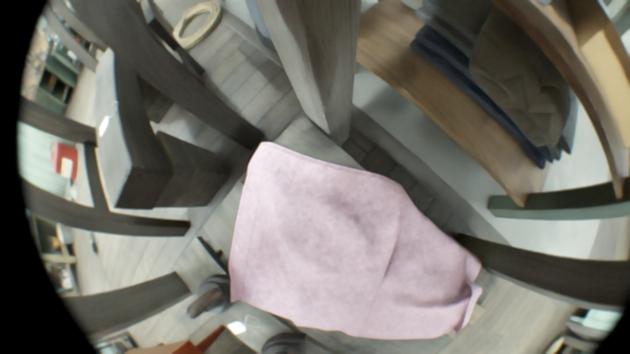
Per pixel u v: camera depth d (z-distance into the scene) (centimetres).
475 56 29.8
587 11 11.2
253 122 65.1
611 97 11.4
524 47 24.6
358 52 50.8
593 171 59.7
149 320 36.2
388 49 51.3
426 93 48.0
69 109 69.9
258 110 66.2
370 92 68.1
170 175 32.3
